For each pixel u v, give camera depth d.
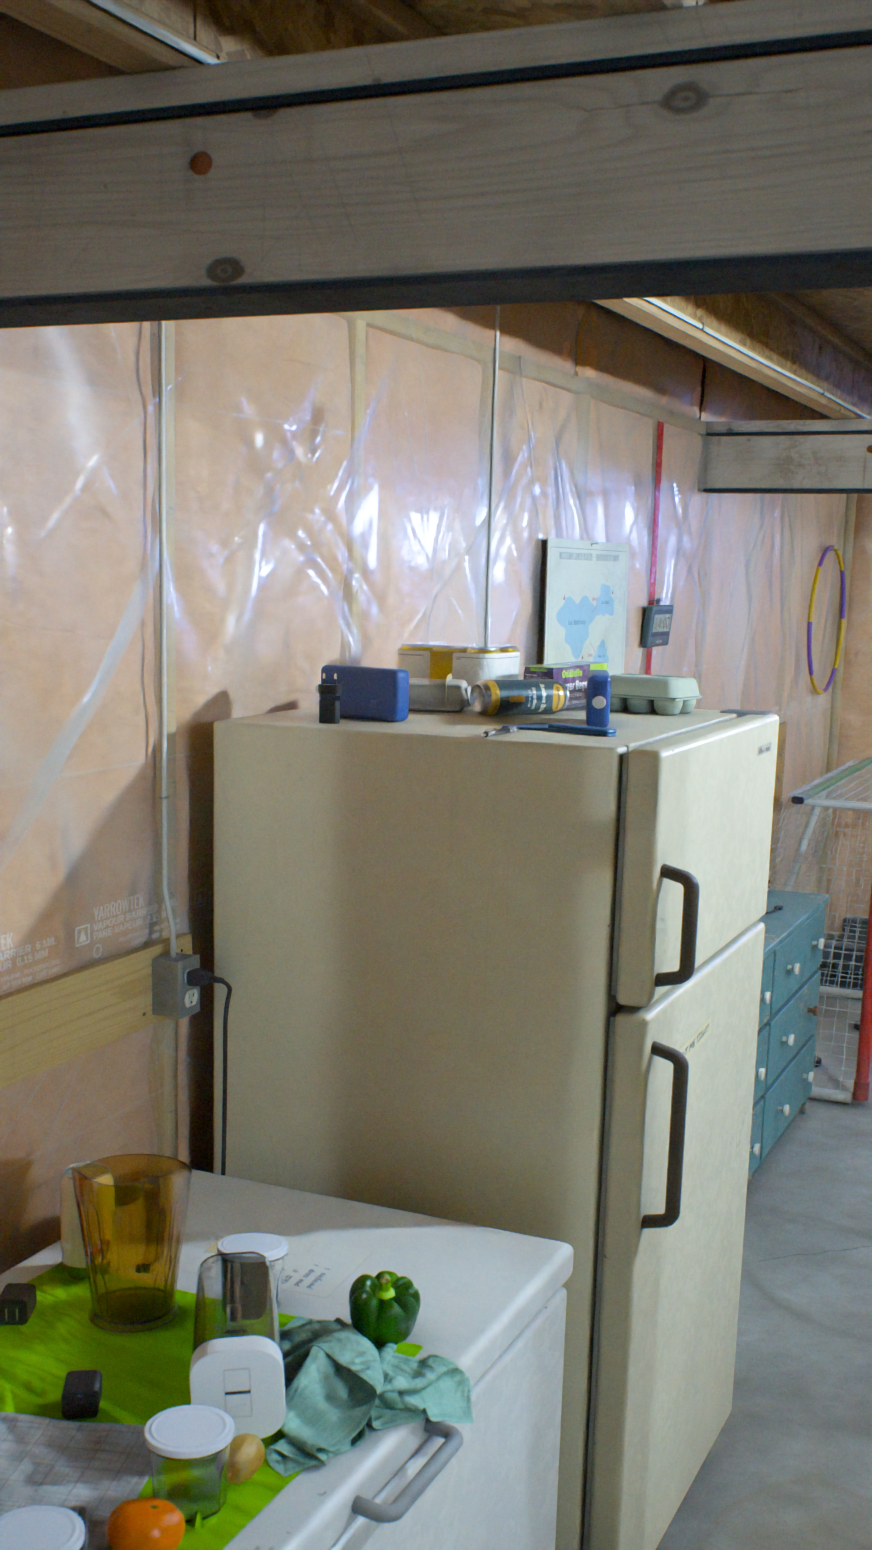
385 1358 1.823
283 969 2.446
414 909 2.337
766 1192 4.379
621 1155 2.269
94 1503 1.542
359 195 1.499
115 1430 1.667
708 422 4.935
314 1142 2.475
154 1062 2.543
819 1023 6.057
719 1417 2.940
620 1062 2.246
